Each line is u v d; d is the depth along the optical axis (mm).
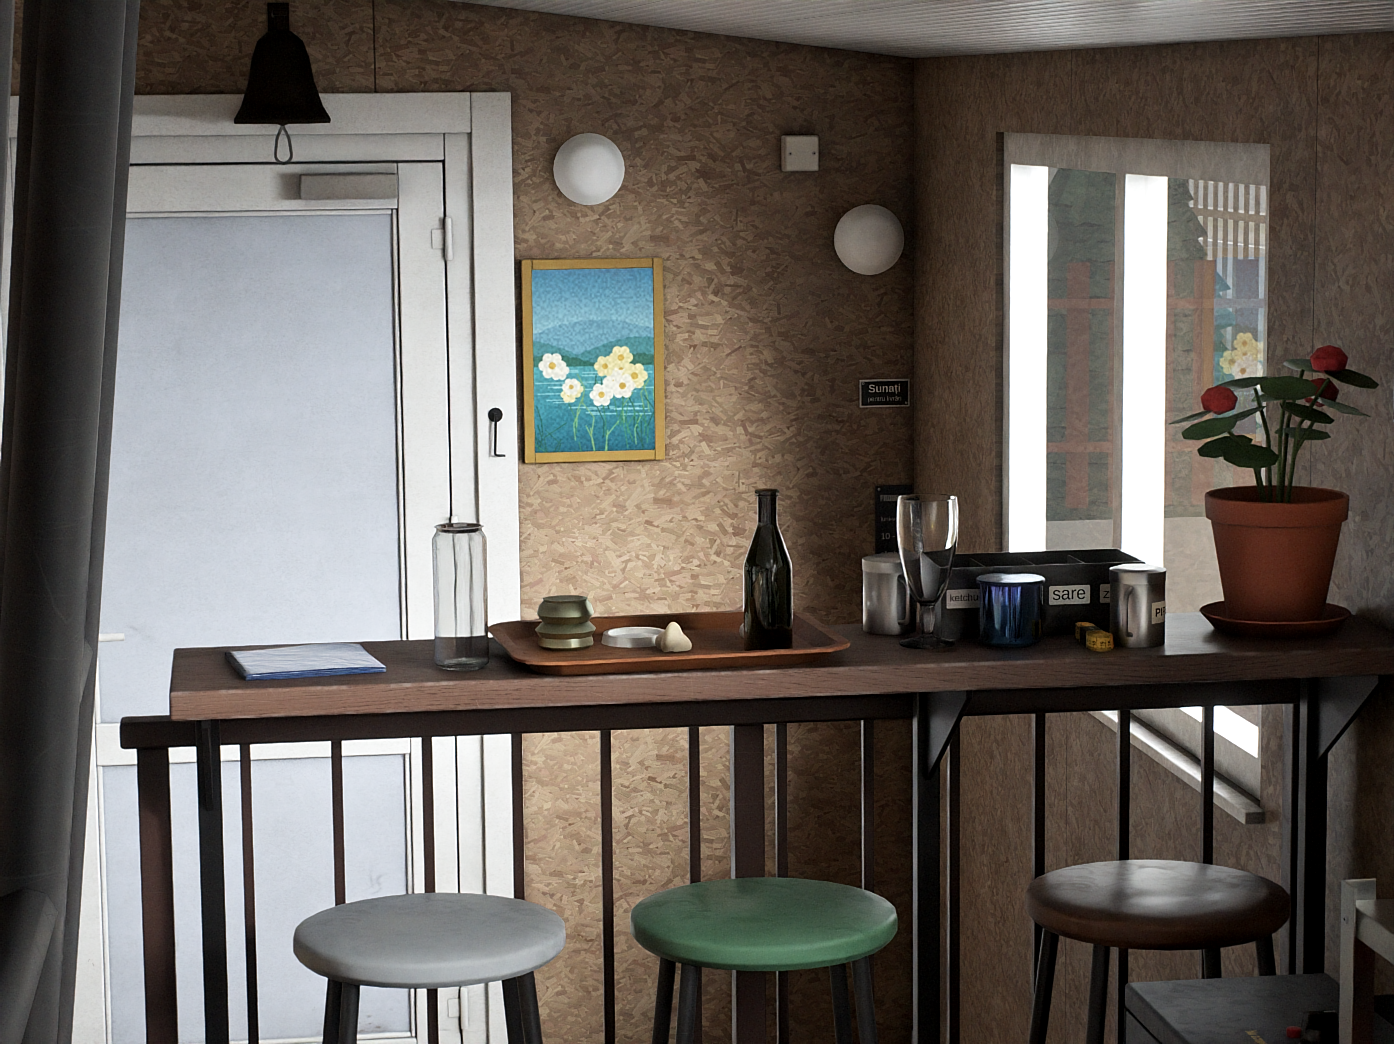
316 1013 6761
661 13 5905
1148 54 4958
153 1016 3985
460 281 6577
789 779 6828
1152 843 5066
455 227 6560
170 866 3962
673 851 6811
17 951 745
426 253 6558
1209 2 3782
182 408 6544
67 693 803
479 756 6720
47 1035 807
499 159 6540
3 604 803
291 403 6576
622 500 6690
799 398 6717
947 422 6440
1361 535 4079
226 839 6681
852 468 6755
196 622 6609
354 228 6546
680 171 6614
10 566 801
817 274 6686
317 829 6707
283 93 6266
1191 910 3808
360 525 6632
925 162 6572
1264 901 3854
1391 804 4002
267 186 6492
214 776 3899
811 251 6678
